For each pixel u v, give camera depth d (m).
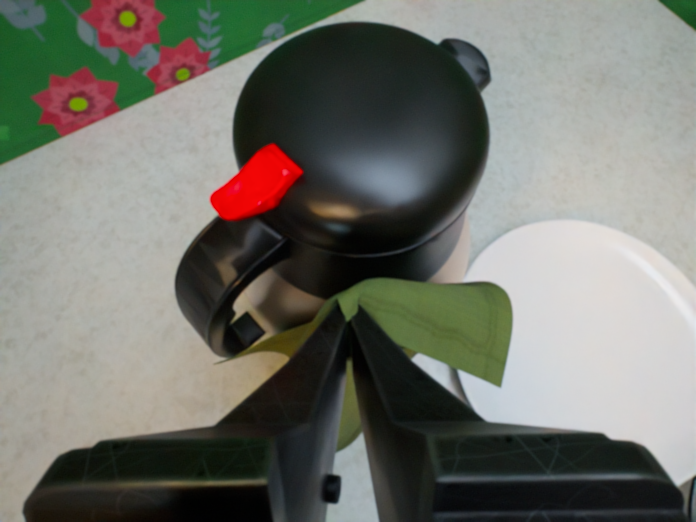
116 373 0.317
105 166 0.380
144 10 0.340
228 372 0.319
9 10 0.290
